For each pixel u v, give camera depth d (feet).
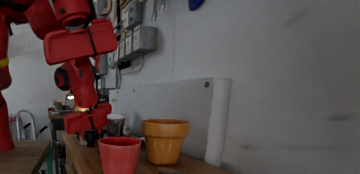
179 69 2.739
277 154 1.618
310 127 1.488
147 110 3.166
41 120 13.112
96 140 3.058
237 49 1.871
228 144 2.044
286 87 1.568
